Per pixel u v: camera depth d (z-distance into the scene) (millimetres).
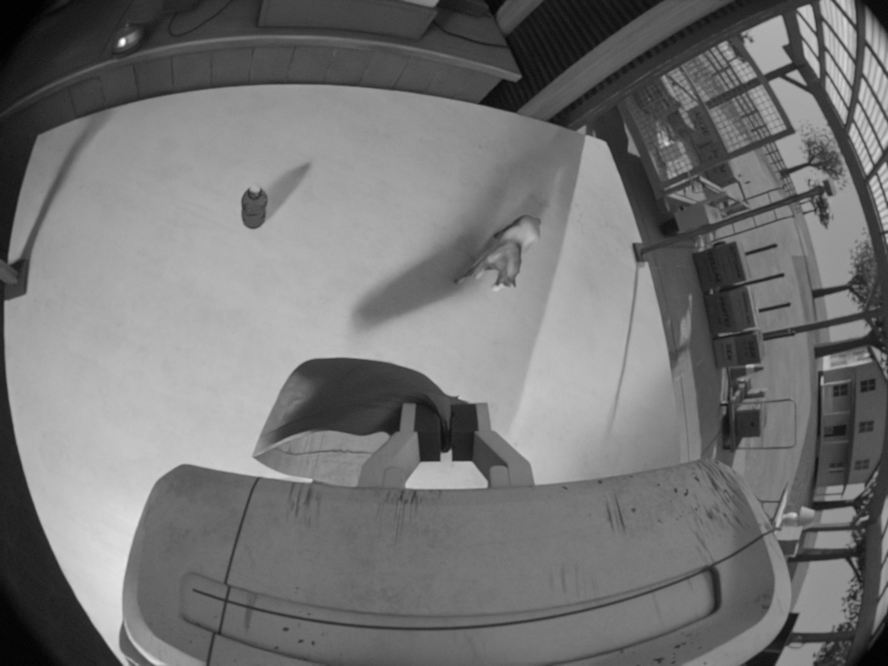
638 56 717
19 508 448
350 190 579
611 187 995
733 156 1609
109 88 363
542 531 83
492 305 687
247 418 448
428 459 135
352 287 558
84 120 313
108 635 201
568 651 55
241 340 461
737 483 84
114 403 343
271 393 472
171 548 66
